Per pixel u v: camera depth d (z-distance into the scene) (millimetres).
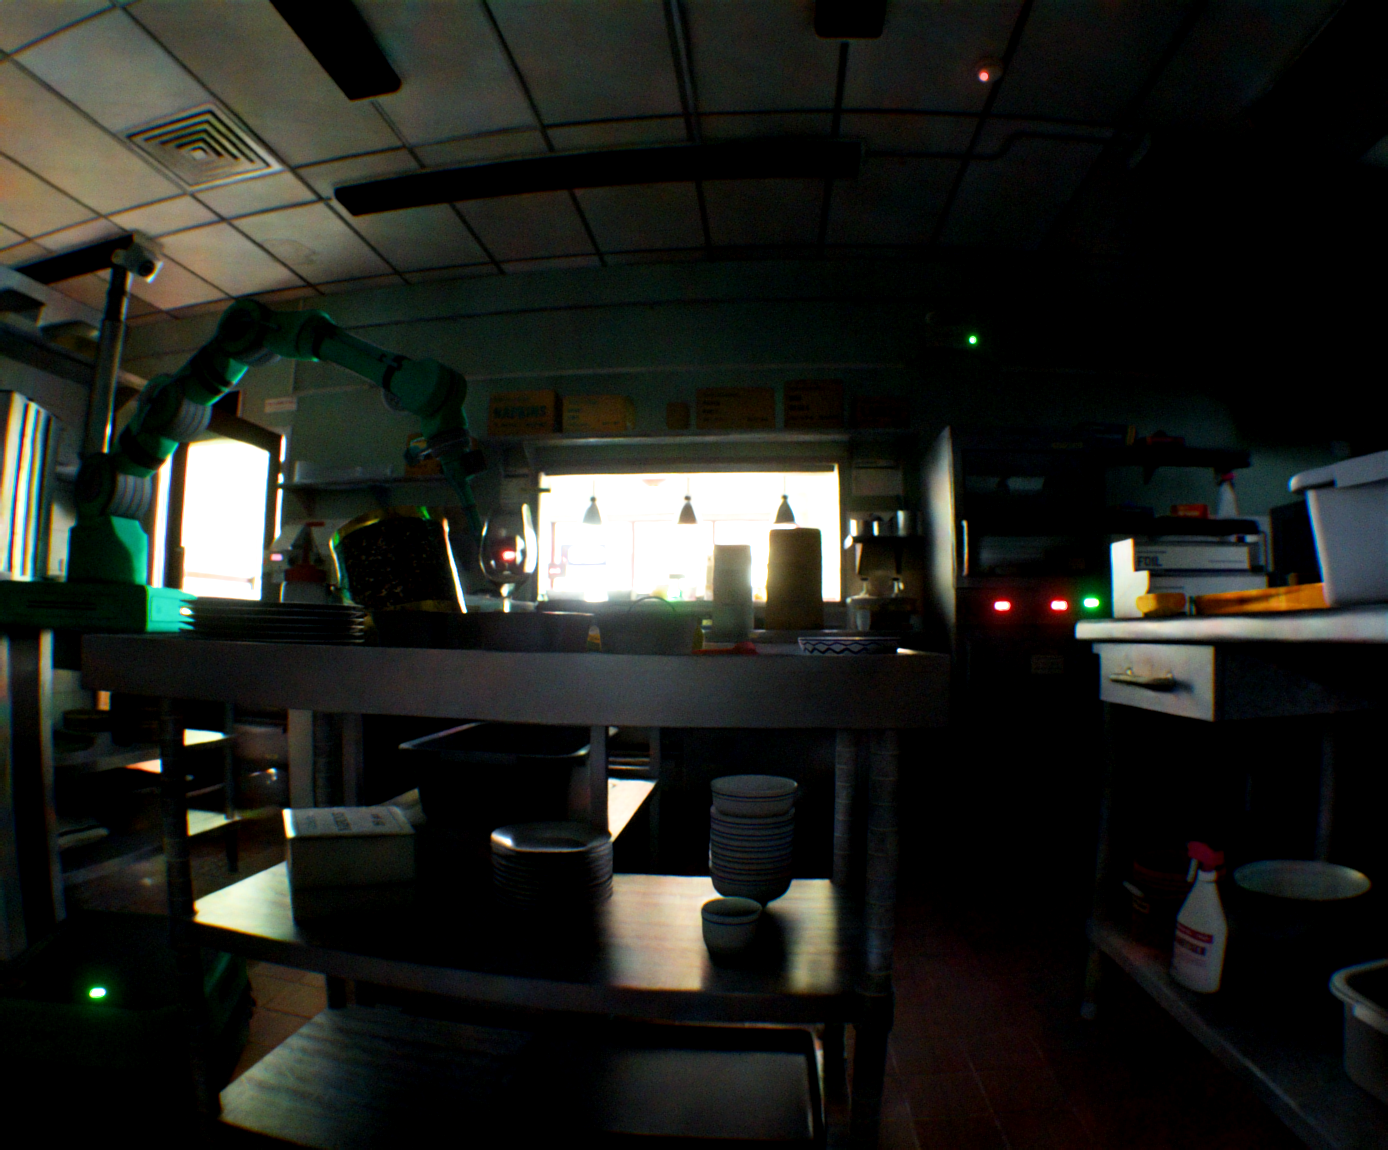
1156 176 3003
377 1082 951
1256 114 2351
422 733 3567
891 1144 1132
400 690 691
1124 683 1324
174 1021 1016
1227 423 3863
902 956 1976
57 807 1939
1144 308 3918
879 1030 709
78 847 1862
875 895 728
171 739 836
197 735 2433
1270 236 3322
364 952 793
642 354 4294
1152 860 1484
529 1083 917
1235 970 1169
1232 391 3869
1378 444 3466
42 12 1845
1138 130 2690
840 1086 981
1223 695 1069
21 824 1122
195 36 2170
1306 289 3822
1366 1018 700
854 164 3116
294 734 3217
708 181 3436
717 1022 1635
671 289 4303
